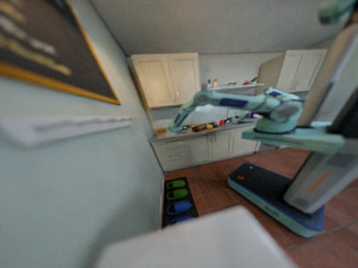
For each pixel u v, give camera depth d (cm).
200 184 102.6
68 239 18.7
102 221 26.5
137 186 50.8
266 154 146.9
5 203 13.4
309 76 128.1
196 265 15.6
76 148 25.0
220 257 16.1
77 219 21.0
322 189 41.5
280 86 126.3
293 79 125.2
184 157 119.6
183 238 19.2
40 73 20.5
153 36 82.0
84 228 21.9
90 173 26.9
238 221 20.9
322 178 40.2
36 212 15.8
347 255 45.7
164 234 20.3
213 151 125.0
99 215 26.2
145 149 81.1
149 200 60.9
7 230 13.0
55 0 29.6
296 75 122.6
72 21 34.5
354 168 32.7
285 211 53.3
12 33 17.9
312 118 42.3
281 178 76.8
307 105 41.9
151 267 16.0
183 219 65.0
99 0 53.9
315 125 47.8
